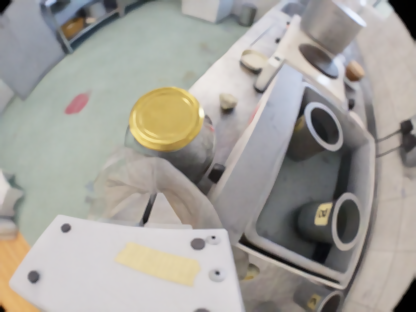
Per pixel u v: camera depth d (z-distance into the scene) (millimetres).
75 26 1408
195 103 163
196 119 159
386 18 297
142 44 1685
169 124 156
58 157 1190
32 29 885
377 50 427
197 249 61
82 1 1413
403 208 198
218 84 421
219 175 238
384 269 170
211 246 63
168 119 157
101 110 1362
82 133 1279
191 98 166
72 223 65
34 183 1086
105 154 1243
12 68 939
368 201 178
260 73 400
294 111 208
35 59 1188
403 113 266
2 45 640
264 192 170
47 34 1123
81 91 1416
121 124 1334
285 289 276
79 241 56
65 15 1359
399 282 108
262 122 196
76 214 1071
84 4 1409
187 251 61
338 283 151
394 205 233
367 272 214
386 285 137
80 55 1597
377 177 328
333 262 179
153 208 111
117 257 53
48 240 51
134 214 103
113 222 88
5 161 1088
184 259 56
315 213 205
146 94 162
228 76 435
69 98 1382
